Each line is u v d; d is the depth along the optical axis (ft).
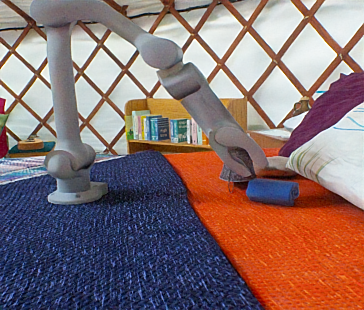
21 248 2.048
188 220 2.358
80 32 11.110
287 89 7.954
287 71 7.714
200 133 8.435
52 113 11.841
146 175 3.595
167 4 9.446
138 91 10.680
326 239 2.145
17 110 12.338
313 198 2.839
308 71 7.530
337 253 1.992
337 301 1.566
